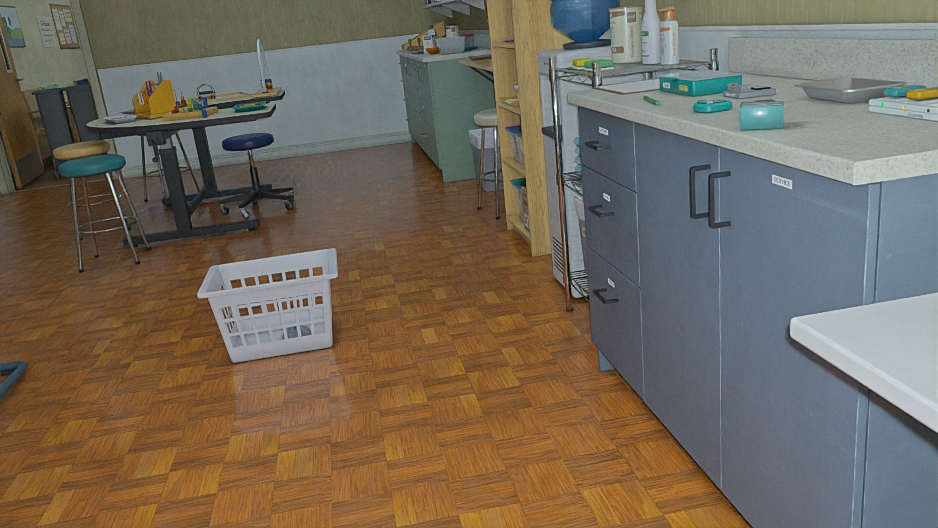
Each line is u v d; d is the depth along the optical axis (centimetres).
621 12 263.9
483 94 558.5
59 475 225.4
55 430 253.1
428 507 191.9
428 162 660.5
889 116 134.3
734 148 135.4
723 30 239.8
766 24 217.5
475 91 556.9
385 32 756.7
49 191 723.0
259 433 237.0
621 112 186.5
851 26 180.9
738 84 188.0
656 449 206.0
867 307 95.3
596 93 215.7
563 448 211.2
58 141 785.3
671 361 186.3
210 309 352.8
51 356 317.2
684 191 164.6
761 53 214.3
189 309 355.8
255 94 560.1
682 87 191.6
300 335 291.1
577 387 244.0
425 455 215.1
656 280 187.9
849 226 111.6
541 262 368.1
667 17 238.9
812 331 90.8
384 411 242.1
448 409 239.1
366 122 776.8
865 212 107.6
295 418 243.8
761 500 151.2
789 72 202.6
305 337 291.8
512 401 239.7
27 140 801.3
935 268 111.3
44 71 929.6
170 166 469.7
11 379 287.6
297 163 728.9
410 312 322.6
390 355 282.7
